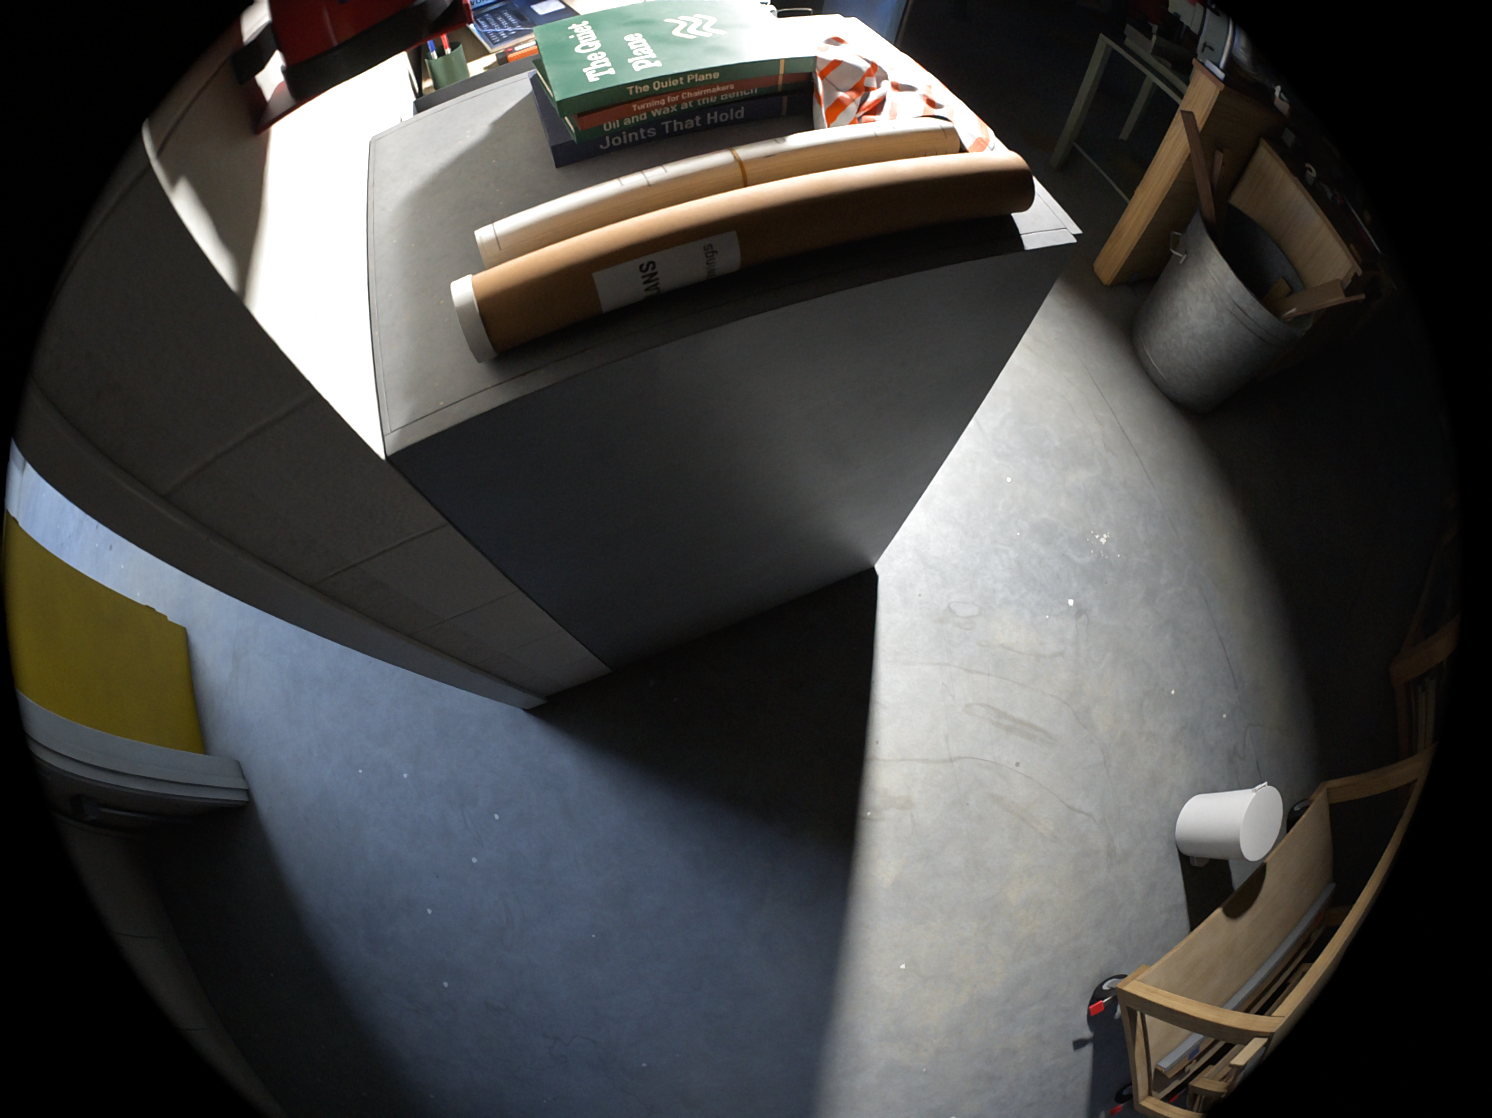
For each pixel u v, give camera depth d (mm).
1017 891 1248
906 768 1339
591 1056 1127
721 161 455
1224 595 1450
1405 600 1435
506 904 1238
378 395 441
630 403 504
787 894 1259
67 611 803
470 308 392
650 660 1405
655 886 1262
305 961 1142
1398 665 1278
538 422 475
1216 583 1460
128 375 215
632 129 500
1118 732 1351
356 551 516
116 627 1035
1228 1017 598
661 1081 1110
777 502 841
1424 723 1082
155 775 896
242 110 212
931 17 2329
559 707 1373
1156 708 1365
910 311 528
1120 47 1221
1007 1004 1158
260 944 1138
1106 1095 1016
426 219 497
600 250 404
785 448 698
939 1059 1119
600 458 564
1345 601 1440
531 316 409
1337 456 1610
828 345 535
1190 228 1245
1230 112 913
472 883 1249
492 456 489
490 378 443
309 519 439
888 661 1407
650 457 599
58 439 183
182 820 1177
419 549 566
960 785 1326
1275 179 1058
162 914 1073
